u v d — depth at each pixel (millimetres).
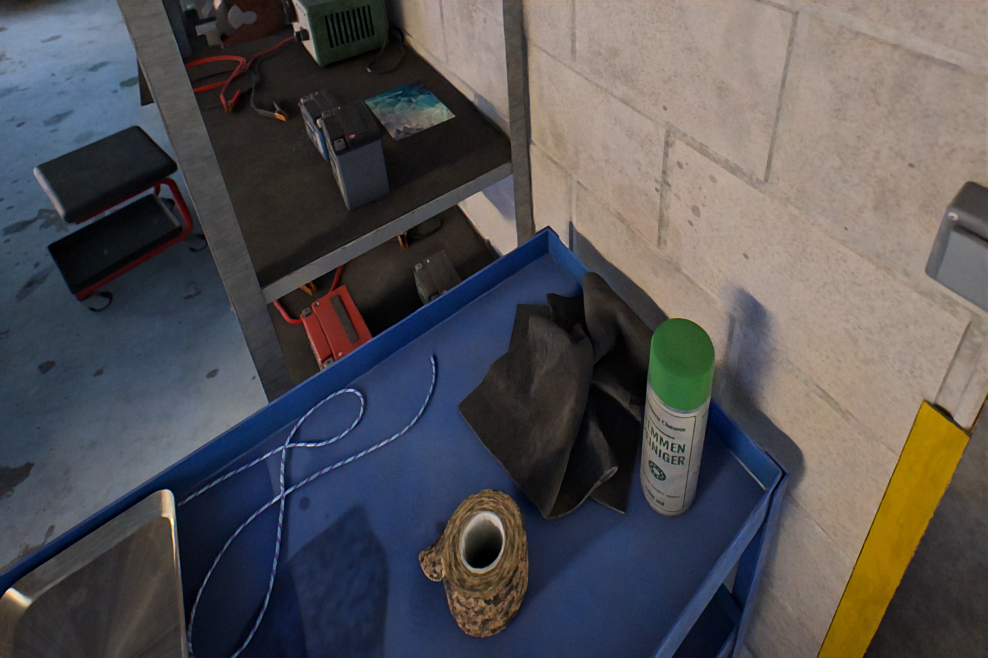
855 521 576
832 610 642
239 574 542
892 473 518
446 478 615
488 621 490
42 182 1650
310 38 1226
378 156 842
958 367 447
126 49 3265
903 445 503
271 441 649
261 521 580
